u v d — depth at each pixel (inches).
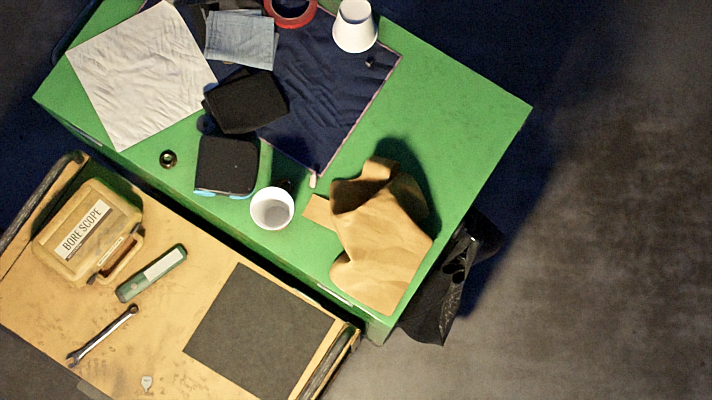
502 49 119.83
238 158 72.85
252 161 73.13
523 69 119.37
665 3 121.14
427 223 73.39
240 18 75.59
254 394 82.02
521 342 113.05
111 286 83.78
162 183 77.01
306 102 75.02
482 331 113.26
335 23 74.88
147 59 75.54
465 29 120.29
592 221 115.83
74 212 81.99
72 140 117.23
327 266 72.71
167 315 83.34
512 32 120.26
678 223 115.86
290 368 82.46
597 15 120.77
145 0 76.51
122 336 82.98
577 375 112.39
